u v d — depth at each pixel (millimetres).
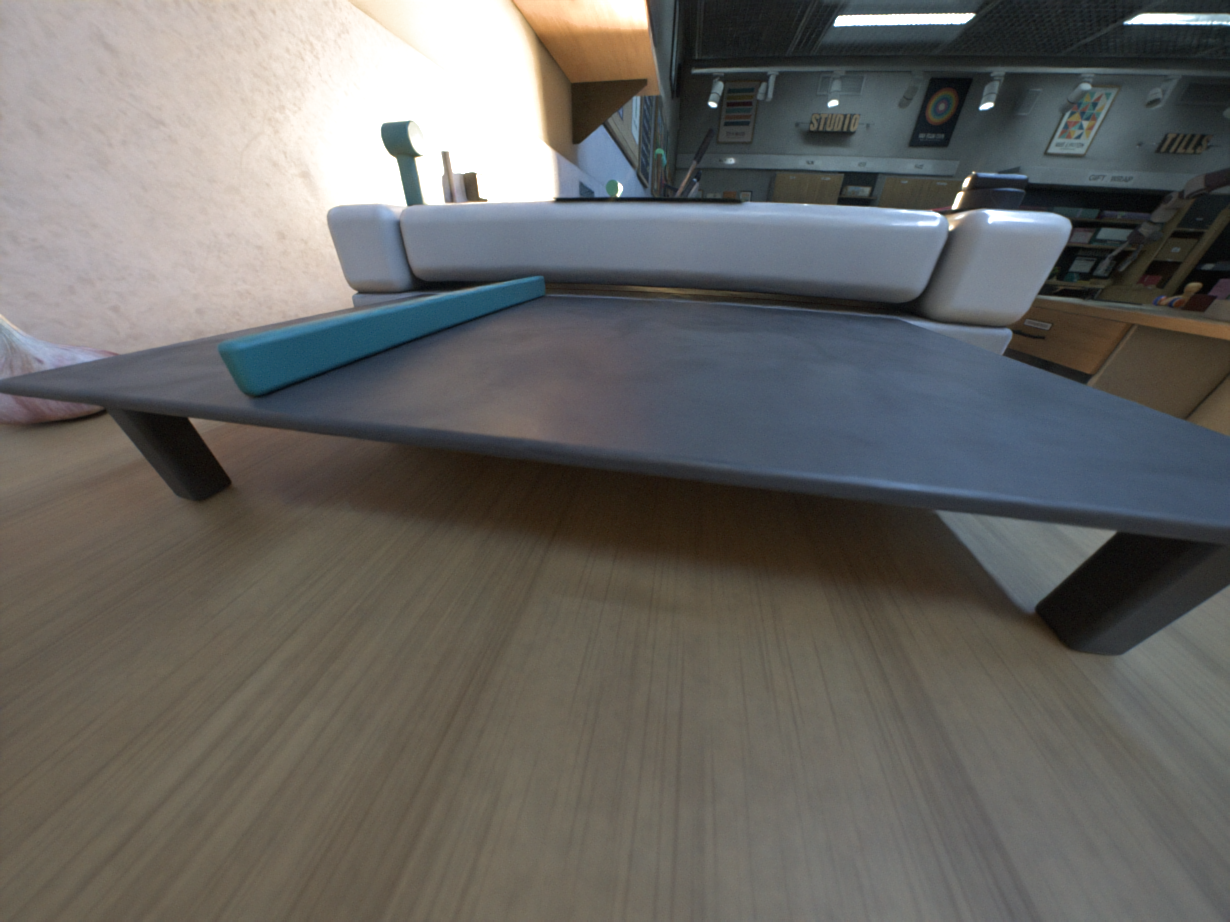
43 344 147
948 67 3200
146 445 95
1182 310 1017
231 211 255
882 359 105
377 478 121
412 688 63
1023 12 3322
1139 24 3289
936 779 52
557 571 89
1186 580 55
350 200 350
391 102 378
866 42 4038
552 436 56
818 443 56
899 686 64
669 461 52
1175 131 4033
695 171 5362
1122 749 54
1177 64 3749
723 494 118
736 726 59
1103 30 3420
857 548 97
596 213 189
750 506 112
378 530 99
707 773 53
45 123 168
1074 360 980
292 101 282
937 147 4630
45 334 179
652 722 60
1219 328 691
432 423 60
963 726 58
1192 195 826
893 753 55
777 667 68
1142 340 862
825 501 115
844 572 89
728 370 88
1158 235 885
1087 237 4582
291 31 272
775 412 66
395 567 88
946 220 163
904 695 63
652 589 85
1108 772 52
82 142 181
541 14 630
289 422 63
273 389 71
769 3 3525
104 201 193
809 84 4563
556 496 115
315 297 331
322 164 316
